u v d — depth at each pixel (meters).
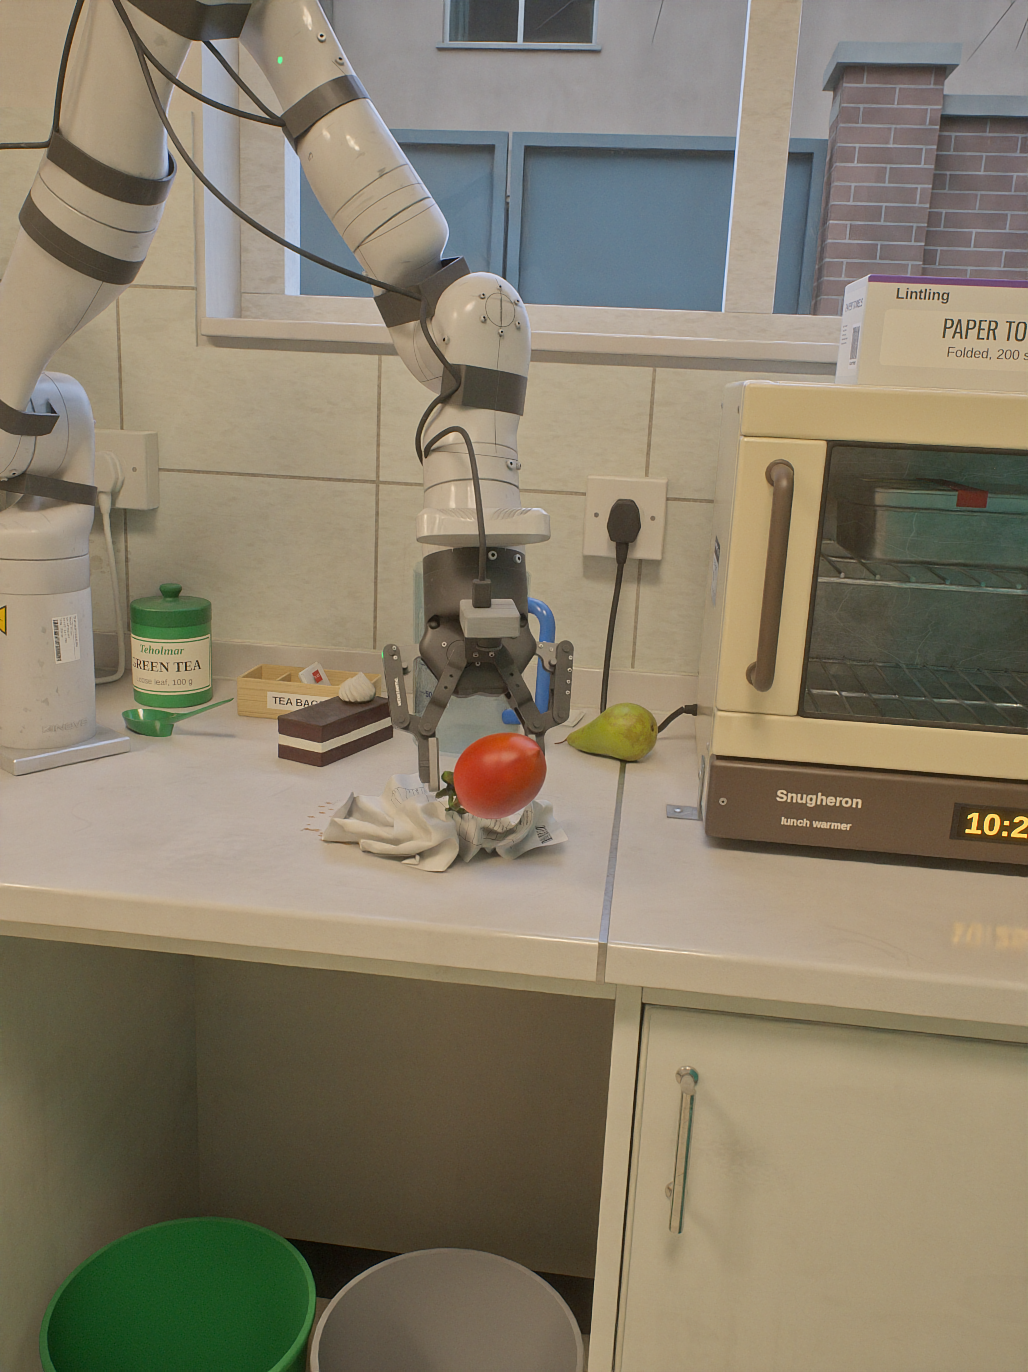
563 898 0.834
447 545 0.802
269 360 1.298
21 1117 1.071
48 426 0.989
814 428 0.838
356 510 1.326
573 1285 1.531
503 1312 1.222
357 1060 1.477
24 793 0.987
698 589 1.298
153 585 1.378
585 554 1.269
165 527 1.359
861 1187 0.828
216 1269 1.263
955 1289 0.838
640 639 1.320
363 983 1.450
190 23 0.779
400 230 0.817
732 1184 0.840
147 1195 1.380
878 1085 0.807
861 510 0.961
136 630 1.242
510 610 0.758
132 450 1.305
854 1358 0.862
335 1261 1.570
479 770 0.780
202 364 1.308
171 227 1.277
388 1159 1.507
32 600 1.022
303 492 1.329
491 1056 1.452
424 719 0.817
